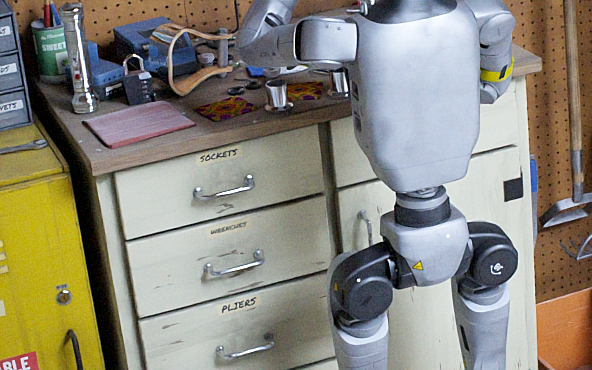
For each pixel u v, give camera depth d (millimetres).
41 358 2712
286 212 2708
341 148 2704
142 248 2631
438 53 2327
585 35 3426
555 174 3527
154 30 2923
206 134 2574
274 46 2389
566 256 3621
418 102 2348
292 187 2695
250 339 2772
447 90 2357
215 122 2623
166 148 2554
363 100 2347
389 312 2861
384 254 2486
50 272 2661
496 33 2396
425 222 2459
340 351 2579
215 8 3186
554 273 3625
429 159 2398
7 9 2766
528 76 3409
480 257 2522
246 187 2620
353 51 2312
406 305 2869
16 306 2660
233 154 2632
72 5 2682
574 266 3640
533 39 3380
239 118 2629
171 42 2711
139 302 2665
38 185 2598
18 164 2652
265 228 2704
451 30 2325
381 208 2776
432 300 2887
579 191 3415
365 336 2551
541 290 3628
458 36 2331
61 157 2660
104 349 2957
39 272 2654
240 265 2672
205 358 2752
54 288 2675
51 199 2615
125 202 2590
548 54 3408
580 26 3413
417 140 2376
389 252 2487
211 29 3098
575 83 3309
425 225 2457
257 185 2669
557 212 3429
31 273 2649
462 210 2841
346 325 2549
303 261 2755
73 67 2696
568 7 3243
